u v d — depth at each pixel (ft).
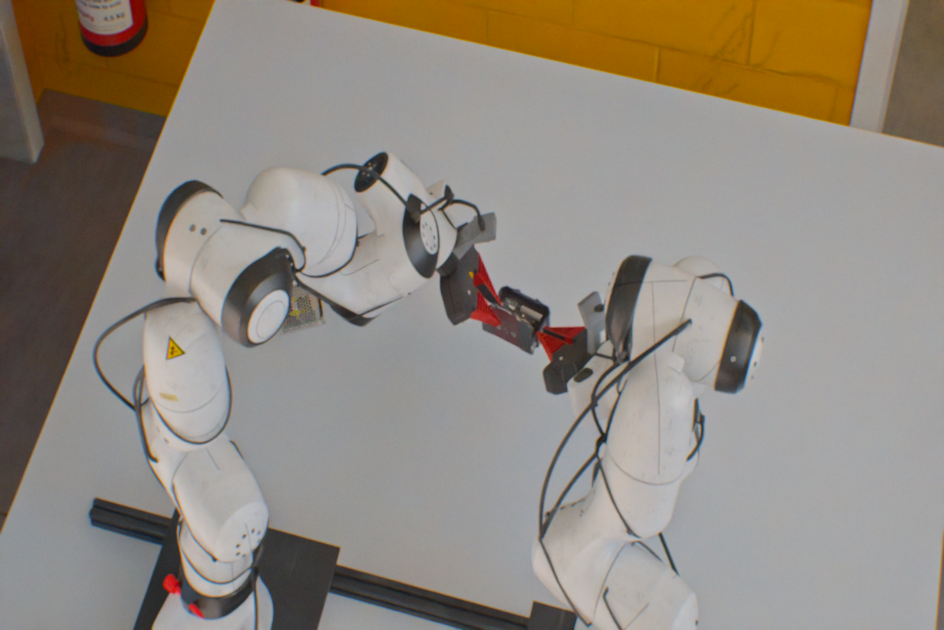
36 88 14.600
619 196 10.885
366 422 10.025
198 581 8.719
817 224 10.760
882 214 10.799
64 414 10.065
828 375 10.176
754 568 9.519
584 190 10.912
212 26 11.666
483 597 9.436
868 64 12.190
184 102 11.314
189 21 13.766
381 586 9.379
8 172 14.714
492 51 11.533
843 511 9.702
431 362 10.240
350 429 10.001
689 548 9.586
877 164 11.009
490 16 12.877
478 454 9.908
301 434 9.985
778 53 12.370
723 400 10.090
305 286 8.344
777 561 9.541
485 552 9.580
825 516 9.686
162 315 7.609
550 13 12.701
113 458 9.908
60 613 9.400
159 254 7.702
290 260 7.643
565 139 11.131
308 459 9.897
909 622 9.344
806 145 11.094
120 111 14.691
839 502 9.732
